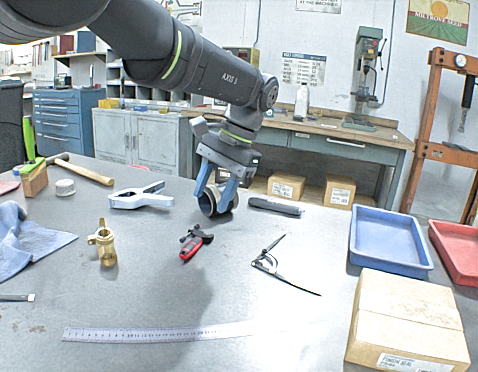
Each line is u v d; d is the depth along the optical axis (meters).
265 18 2.485
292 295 0.454
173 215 0.689
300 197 2.419
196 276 0.485
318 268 0.528
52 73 3.610
